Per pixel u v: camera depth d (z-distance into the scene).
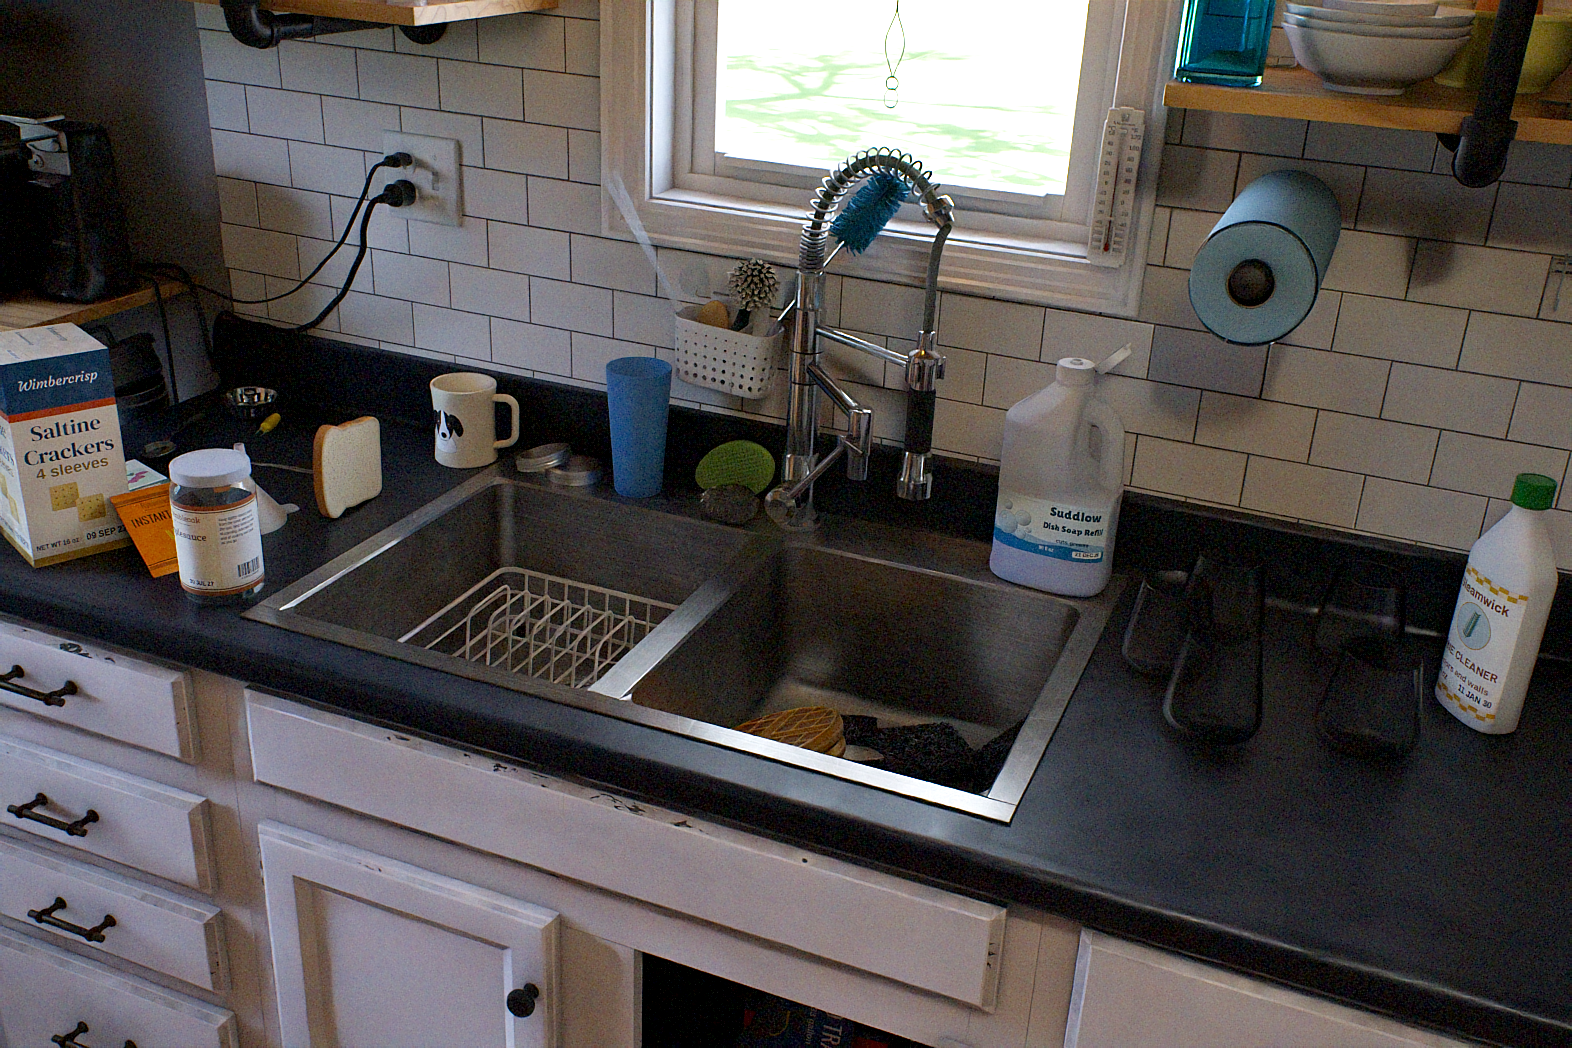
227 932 1.736
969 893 1.302
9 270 2.038
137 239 2.214
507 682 1.475
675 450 1.956
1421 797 1.374
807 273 1.720
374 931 1.619
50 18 2.126
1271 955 1.182
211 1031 1.784
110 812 1.706
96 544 1.695
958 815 1.311
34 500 1.633
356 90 1.972
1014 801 1.329
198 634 1.539
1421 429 1.609
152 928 1.755
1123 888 1.227
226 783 1.641
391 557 1.758
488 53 1.877
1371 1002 1.163
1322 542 1.671
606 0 1.769
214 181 2.120
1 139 2.134
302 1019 1.708
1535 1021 1.118
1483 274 1.531
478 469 1.977
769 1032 1.712
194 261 2.187
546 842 1.459
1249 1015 1.222
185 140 2.113
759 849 1.360
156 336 2.270
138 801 1.679
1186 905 1.211
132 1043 1.852
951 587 1.747
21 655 1.664
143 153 2.150
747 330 1.842
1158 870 1.254
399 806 1.520
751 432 1.902
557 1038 1.570
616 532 1.904
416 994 1.630
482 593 1.963
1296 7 1.276
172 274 2.179
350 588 1.696
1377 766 1.418
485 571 1.959
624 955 1.502
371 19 1.582
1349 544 1.660
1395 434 1.621
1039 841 1.282
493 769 1.453
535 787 1.438
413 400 2.093
